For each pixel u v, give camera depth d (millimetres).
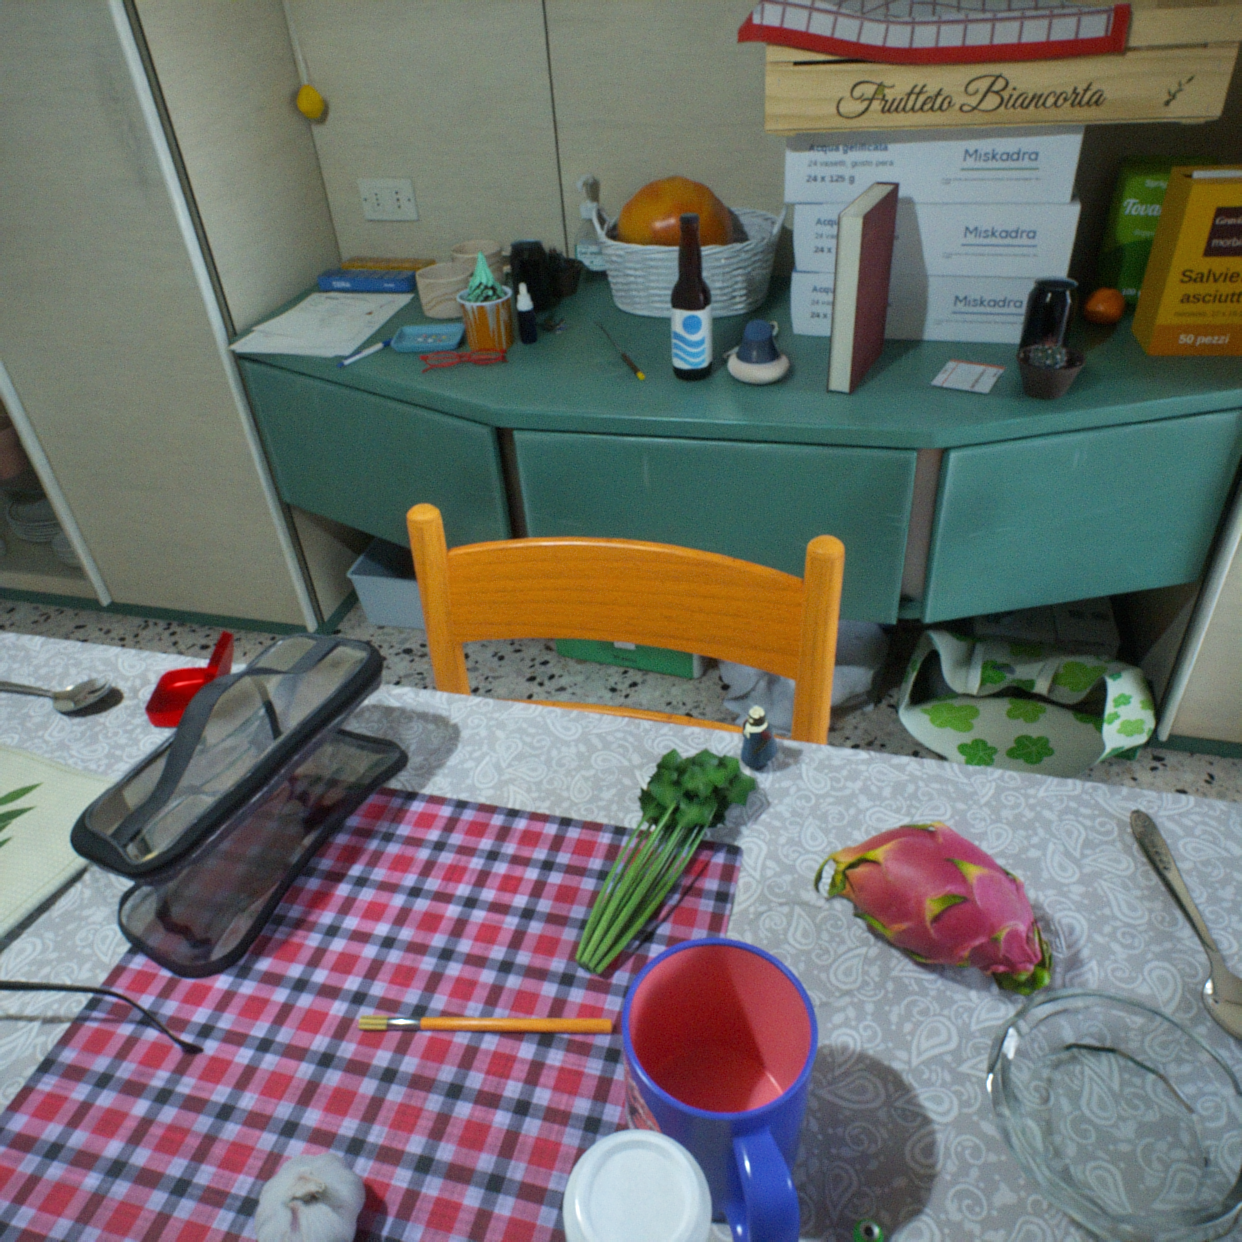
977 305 1508
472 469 1553
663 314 1701
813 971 591
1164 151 1582
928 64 1303
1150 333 1453
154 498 2046
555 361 1582
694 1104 526
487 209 1923
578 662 2065
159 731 800
